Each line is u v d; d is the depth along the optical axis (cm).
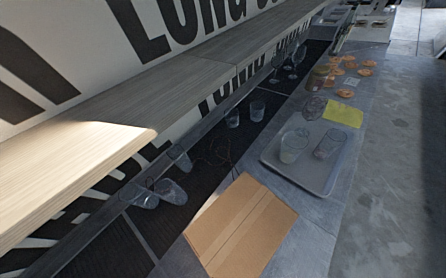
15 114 26.5
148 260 44.0
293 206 49.2
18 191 19.0
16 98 25.8
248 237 33.0
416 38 309.8
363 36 130.9
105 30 30.8
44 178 19.9
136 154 50.5
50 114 29.9
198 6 44.6
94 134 24.8
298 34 126.4
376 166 142.3
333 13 142.7
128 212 53.8
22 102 26.5
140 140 24.2
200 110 67.3
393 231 109.2
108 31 31.3
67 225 42.7
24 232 17.3
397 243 104.7
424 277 92.9
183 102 28.1
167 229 48.9
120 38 33.4
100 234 50.0
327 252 40.7
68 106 31.5
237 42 46.7
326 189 50.8
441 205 116.2
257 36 48.3
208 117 72.6
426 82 214.2
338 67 103.7
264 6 70.7
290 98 87.1
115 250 46.4
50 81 28.0
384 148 153.7
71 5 26.0
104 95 33.6
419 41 299.5
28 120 28.0
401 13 423.1
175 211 52.4
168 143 60.4
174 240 46.6
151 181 60.6
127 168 50.2
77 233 44.9
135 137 23.3
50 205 18.2
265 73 104.3
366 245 105.9
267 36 47.2
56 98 29.6
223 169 61.1
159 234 48.2
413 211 115.7
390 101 197.4
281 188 53.5
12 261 36.0
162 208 53.6
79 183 19.7
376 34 130.4
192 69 37.3
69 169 20.4
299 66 110.1
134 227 50.6
